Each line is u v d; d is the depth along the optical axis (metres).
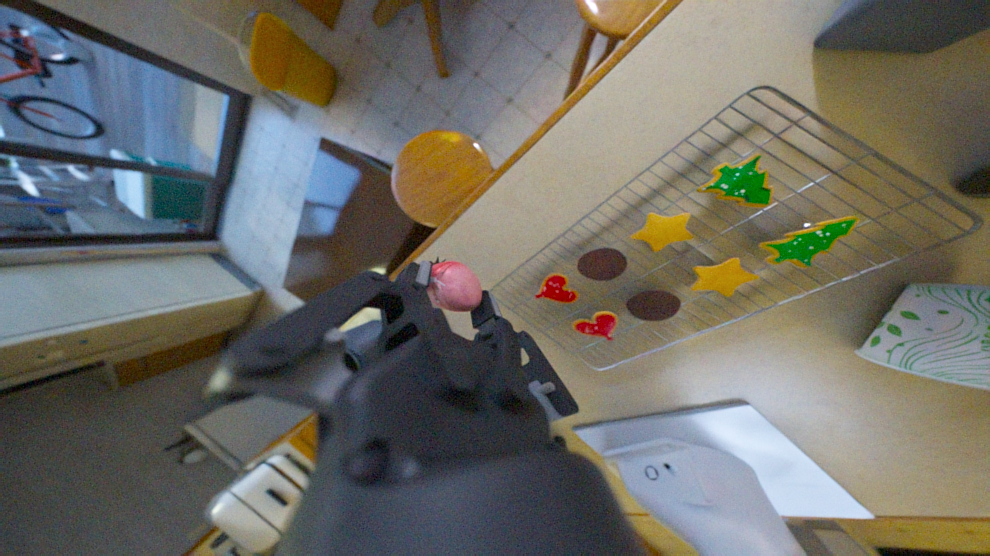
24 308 1.294
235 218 1.950
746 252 0.234
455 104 1.058
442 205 0.636
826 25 0.170
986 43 0.159
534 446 0.069
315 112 1.309
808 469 0.310
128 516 1.934
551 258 0.320
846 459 0.297
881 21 0.152
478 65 0.971
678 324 0.299
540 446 0.071
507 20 0.884
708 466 0.323
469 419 0.063
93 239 1.594
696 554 1.723
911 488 0.285
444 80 1.034
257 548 0.885
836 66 0.183
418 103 1.109
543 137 0.266
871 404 0.265
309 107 1.309
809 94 0.193
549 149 0.269
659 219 0.242
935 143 0.182
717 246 0.253
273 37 1.043
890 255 0.214
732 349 0.290
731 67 0.201
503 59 0.936
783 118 0.202
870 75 0.180
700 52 0.203
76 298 1.441
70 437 2.038
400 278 0.117
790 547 0.248
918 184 0.184
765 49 0.191
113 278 1.617
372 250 1.021
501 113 1.012
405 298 0.093
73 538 1.750
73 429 2.074
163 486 2.130
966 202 0.188
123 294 1.586
